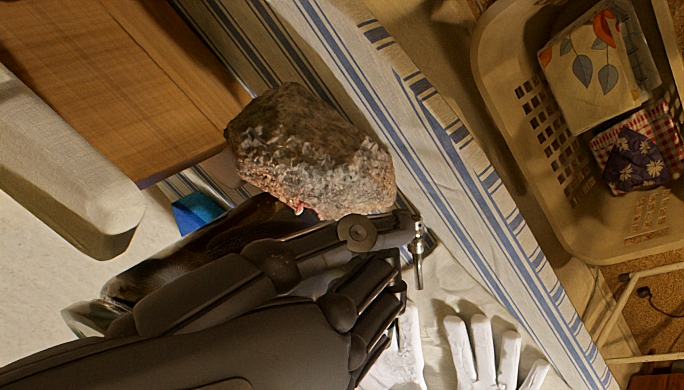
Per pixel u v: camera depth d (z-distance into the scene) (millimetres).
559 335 308
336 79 230
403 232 157
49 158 188
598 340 1019
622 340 1432
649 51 814
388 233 153
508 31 805
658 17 640
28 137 183
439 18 883
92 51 231
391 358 407
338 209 238
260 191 325
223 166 299
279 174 215
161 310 110
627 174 963
